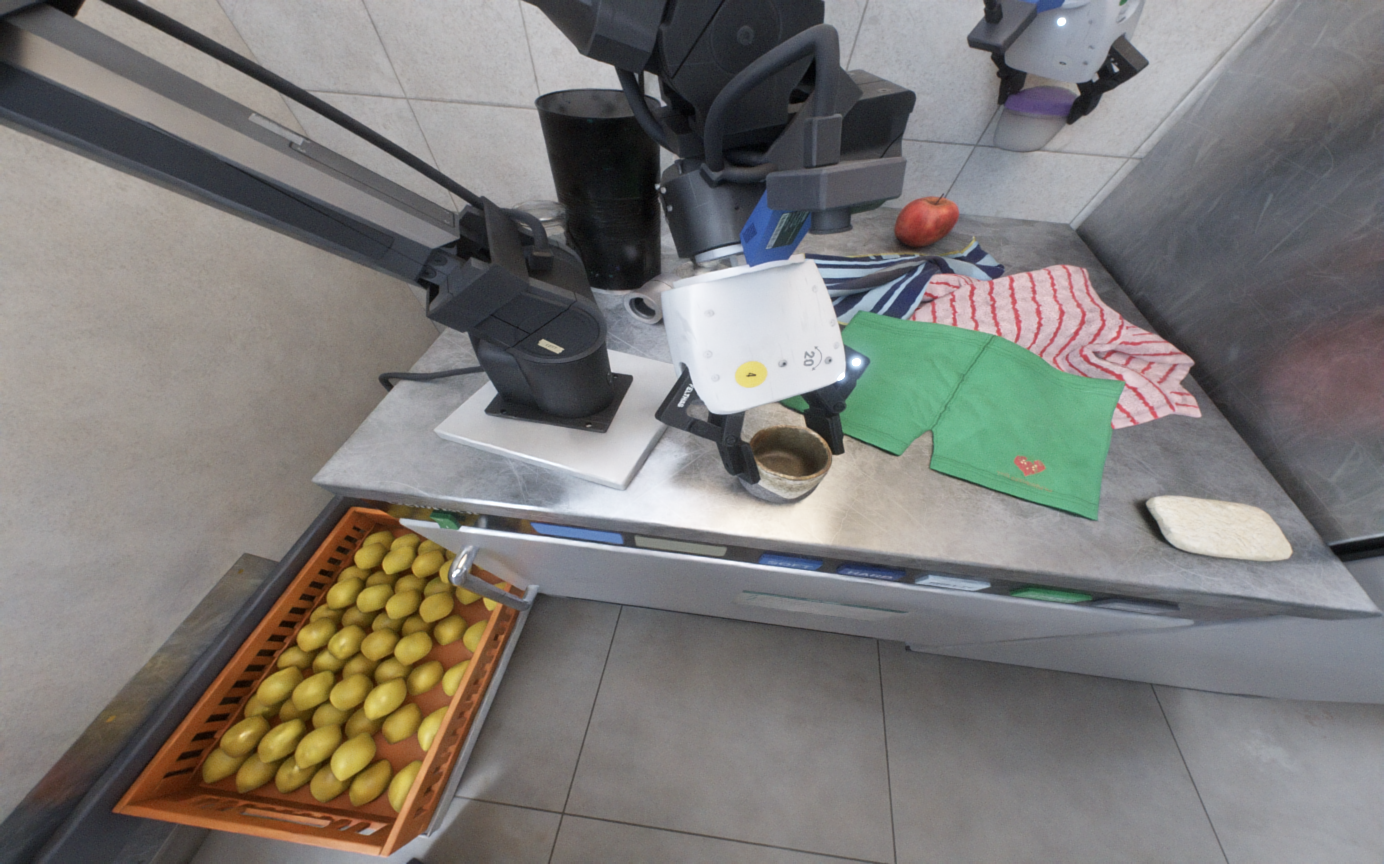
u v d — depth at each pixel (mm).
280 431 797
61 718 581
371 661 832
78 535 562
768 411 406
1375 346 346
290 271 757
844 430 391
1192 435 407
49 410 516
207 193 174
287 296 760
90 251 522
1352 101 390
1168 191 549
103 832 633
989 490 359
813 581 447
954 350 434
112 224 536
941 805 877
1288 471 382
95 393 551
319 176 183
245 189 176
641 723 946
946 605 470
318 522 896
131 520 612
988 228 667
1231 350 444
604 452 350
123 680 640
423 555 919
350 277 875
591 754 908
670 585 577
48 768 578
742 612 723
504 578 718
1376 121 372
